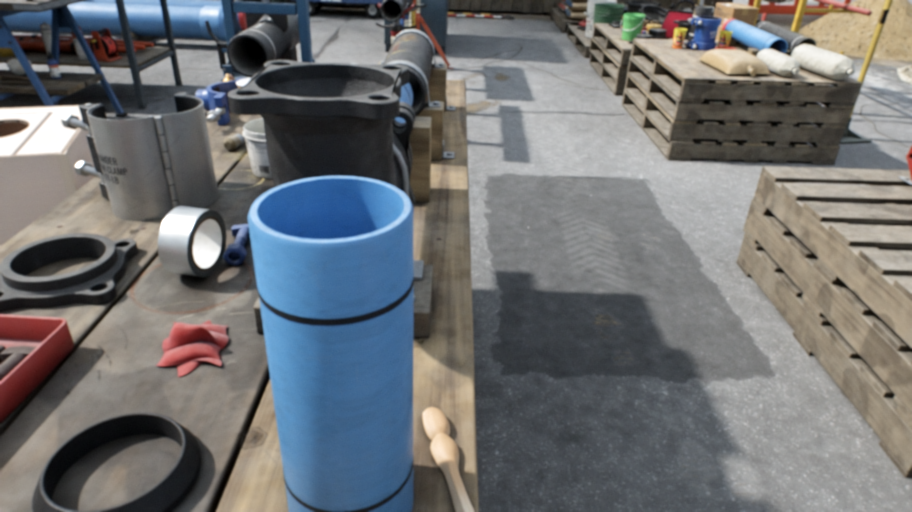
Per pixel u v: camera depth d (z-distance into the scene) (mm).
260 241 435
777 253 2389
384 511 562
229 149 1475
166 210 1168
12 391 719
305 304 440
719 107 3681
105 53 4323
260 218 471
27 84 3714
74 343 840
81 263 1017
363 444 511
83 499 625
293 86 759
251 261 1040
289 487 561
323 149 665
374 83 764
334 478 523
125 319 888
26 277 902
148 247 1070
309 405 487
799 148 3793
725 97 3649
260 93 640
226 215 1188
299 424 502
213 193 1229
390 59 1464
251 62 1915
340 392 479
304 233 528
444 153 1514
